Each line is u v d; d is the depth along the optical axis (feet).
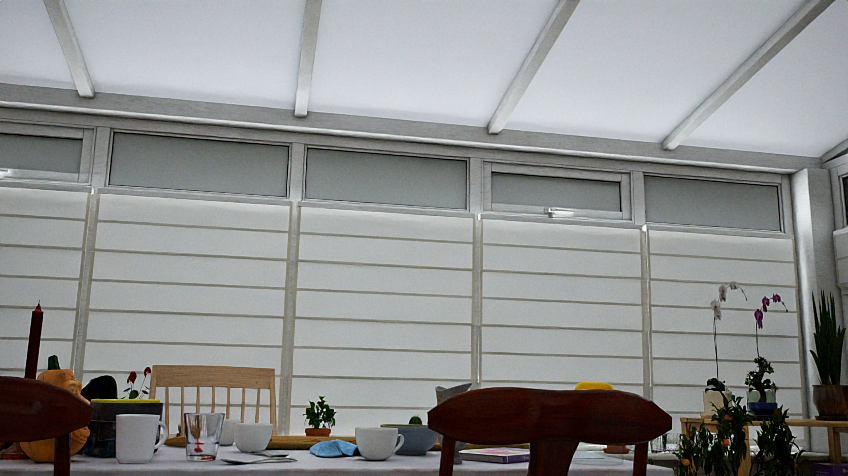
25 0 9.892
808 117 13.034
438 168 13.121
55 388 3.902
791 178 14.405
